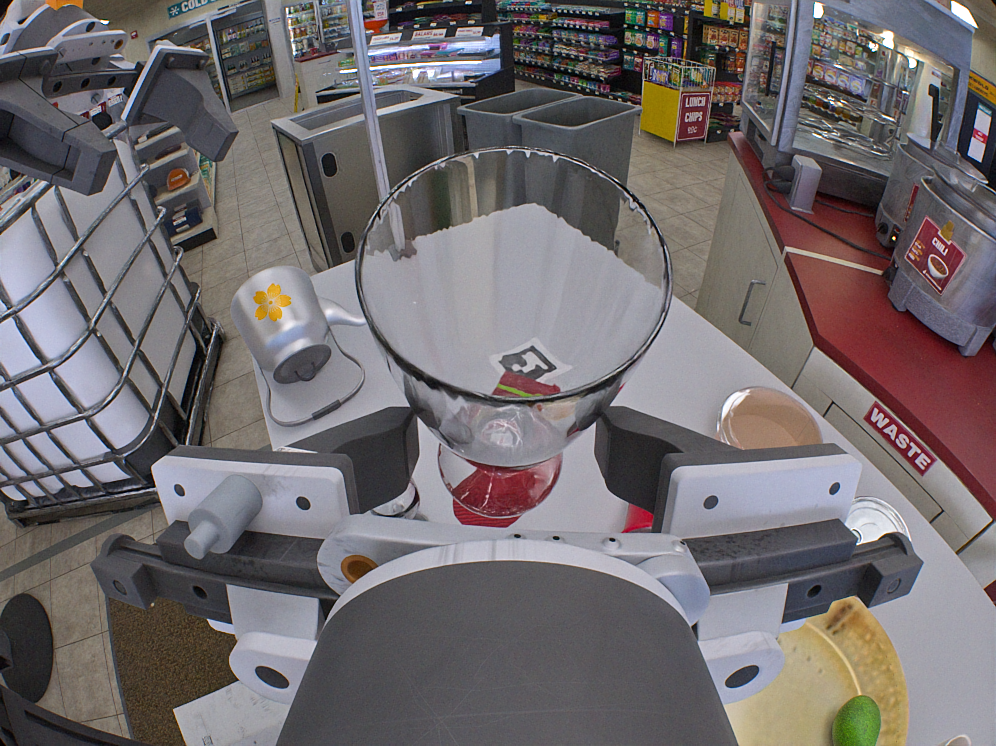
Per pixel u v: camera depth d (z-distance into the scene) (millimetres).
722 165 3447
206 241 2896
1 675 746
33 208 729
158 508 1428
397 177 1971
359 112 2020
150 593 72
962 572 397
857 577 72
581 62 4900
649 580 53
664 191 3014
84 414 1047
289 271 663
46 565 1188
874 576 69
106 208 1104
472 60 3057
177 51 164
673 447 114
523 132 1514
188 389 1725
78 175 105
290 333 632
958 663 309
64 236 905
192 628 1119
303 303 657
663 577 55
